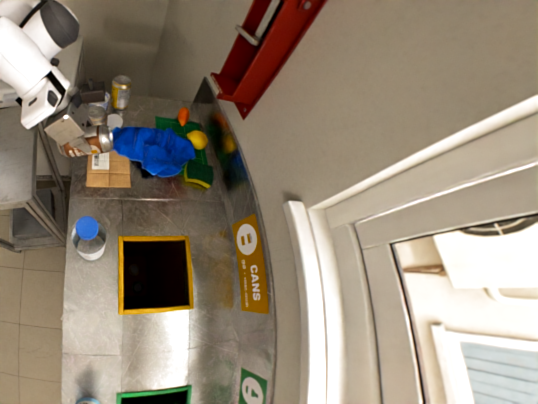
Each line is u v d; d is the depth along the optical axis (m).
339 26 0.120
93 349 0.383
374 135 0.117
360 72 0.116
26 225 1.165
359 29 0.096
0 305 1.185
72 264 0.464
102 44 1.119
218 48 0.484
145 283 1.230
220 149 0.542
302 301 0.203
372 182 0.140
